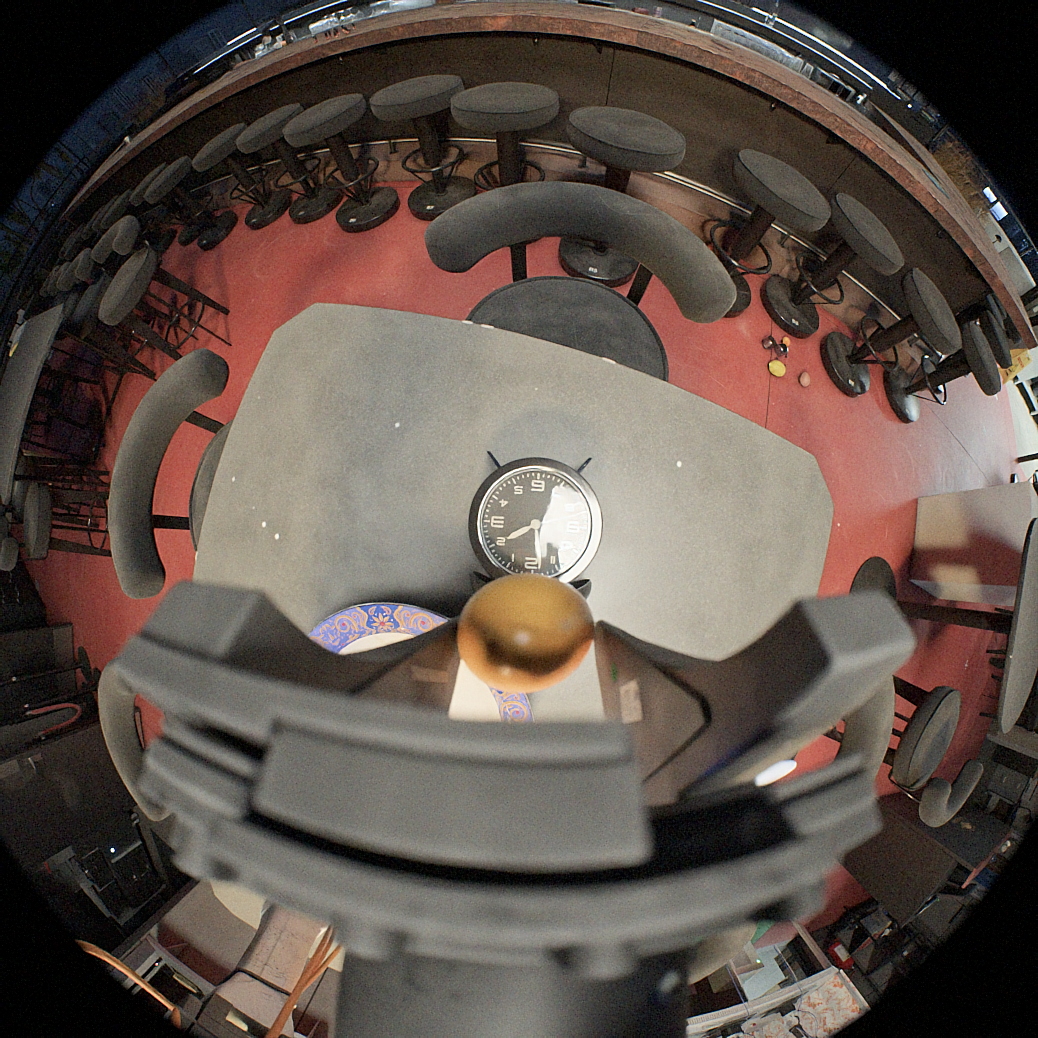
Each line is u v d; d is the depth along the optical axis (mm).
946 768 1121
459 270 487
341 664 54
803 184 605
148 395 422
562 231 477
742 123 693
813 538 343
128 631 1444
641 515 353
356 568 361
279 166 1383
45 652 1130
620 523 353
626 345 595
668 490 353
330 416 370
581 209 424
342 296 1462
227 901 343
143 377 1524
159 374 1513
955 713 498
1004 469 1215
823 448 1339
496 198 408
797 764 1265
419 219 1473
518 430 361
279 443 372
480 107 662
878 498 1311
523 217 437
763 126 647
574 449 358
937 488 1282
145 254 716
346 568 361
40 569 1548
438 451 363
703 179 1148
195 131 791
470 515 310
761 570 344
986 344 539
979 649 1175
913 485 1297
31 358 476
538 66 725
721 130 792
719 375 1374
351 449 367
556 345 364
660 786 65
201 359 432
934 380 974
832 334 1288
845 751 410
